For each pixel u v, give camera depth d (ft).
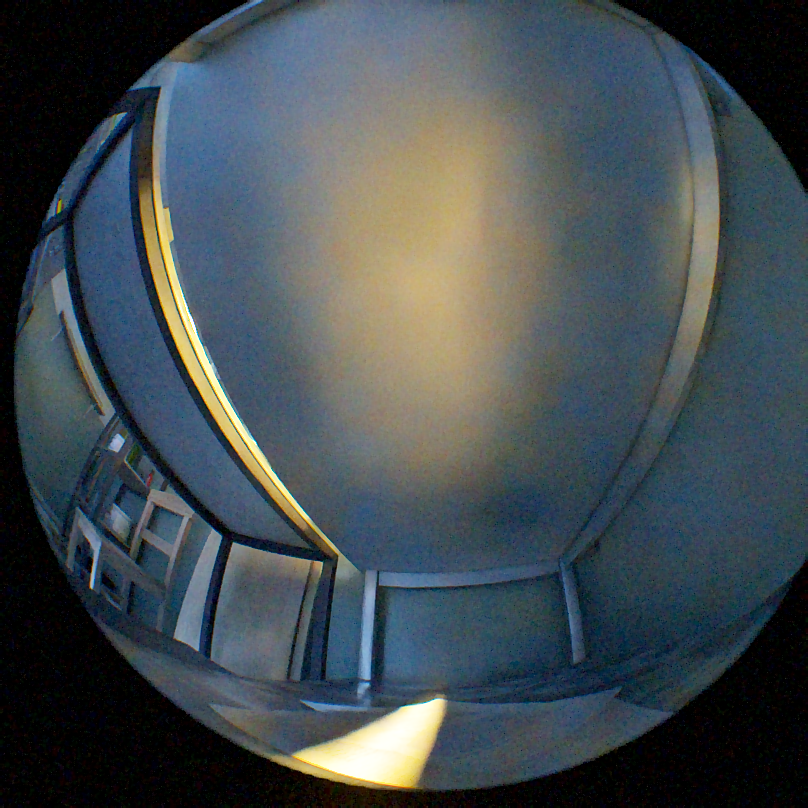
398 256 0.817
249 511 1.841
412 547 1.956
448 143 0.617
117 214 0.536
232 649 1.258
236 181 0.625
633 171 0.594
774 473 0.395
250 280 0.835
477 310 0.916
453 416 1.171
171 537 2.542
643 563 1.244
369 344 0.987
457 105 0.541
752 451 0.564
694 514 0.893
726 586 0.434
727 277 0.675
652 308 0.876
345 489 1.493
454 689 1.102
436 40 0.379
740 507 0.562
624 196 0.655
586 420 1.196
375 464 1.353
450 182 0.688
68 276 0.508
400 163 0.654
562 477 1.443
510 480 1.434
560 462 1.362
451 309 0.915
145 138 0.336
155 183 0.546
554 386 1.086
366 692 0.865
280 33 0.255
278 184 0.658
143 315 0.879
